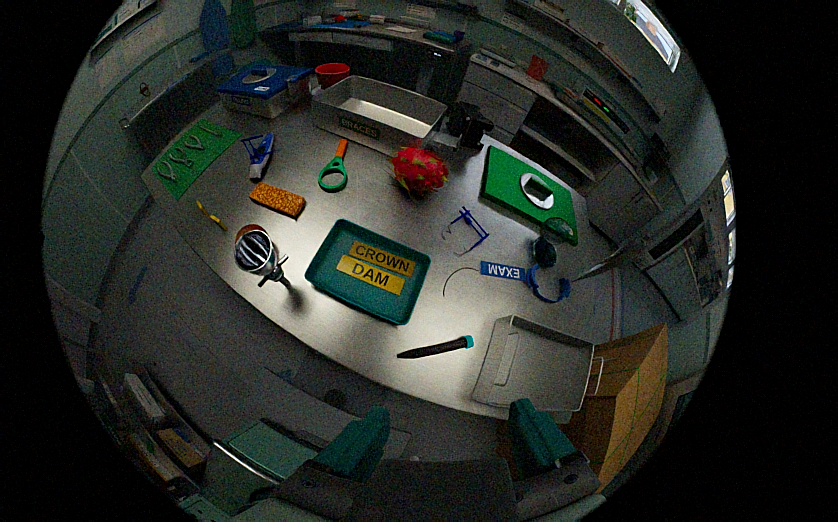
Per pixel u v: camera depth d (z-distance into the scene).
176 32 0.579
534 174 0.520
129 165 0.826
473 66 1.229
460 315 0.334
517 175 0.502
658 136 0.751
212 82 1.240
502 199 0.449
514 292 0.363
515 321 0.314
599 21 0.534
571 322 0.338
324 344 0.289
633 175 0.996
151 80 0.665
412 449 0.760
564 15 0.687
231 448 0.129
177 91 0.997
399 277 0.350
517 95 1.236
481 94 1.382
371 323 0.314
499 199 0.449
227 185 0.403
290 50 1.945
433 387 0.272
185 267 1.064
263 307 0.300
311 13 1.668
